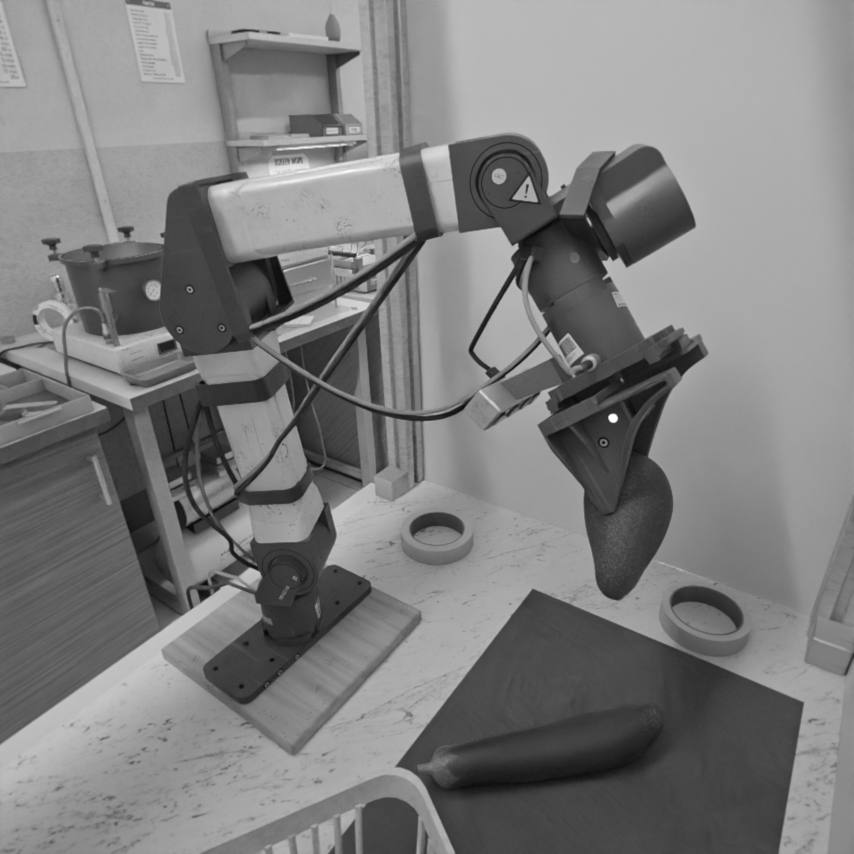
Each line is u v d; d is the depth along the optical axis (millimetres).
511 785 527
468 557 803
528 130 662
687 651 653
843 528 622
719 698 599
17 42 1541
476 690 615
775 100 528
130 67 1776
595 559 456
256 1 2053
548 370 469
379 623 681
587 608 714
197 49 1927
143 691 627
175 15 1845
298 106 2302
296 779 538
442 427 911
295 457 561
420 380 899
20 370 1365
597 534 455
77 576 1321
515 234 410
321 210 436
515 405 489
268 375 513
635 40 571
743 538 704
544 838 487
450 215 416
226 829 501
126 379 1360
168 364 1453
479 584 756
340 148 2472
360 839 432
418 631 689
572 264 424
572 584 751
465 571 779
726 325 623
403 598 738
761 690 606
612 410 418
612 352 423
